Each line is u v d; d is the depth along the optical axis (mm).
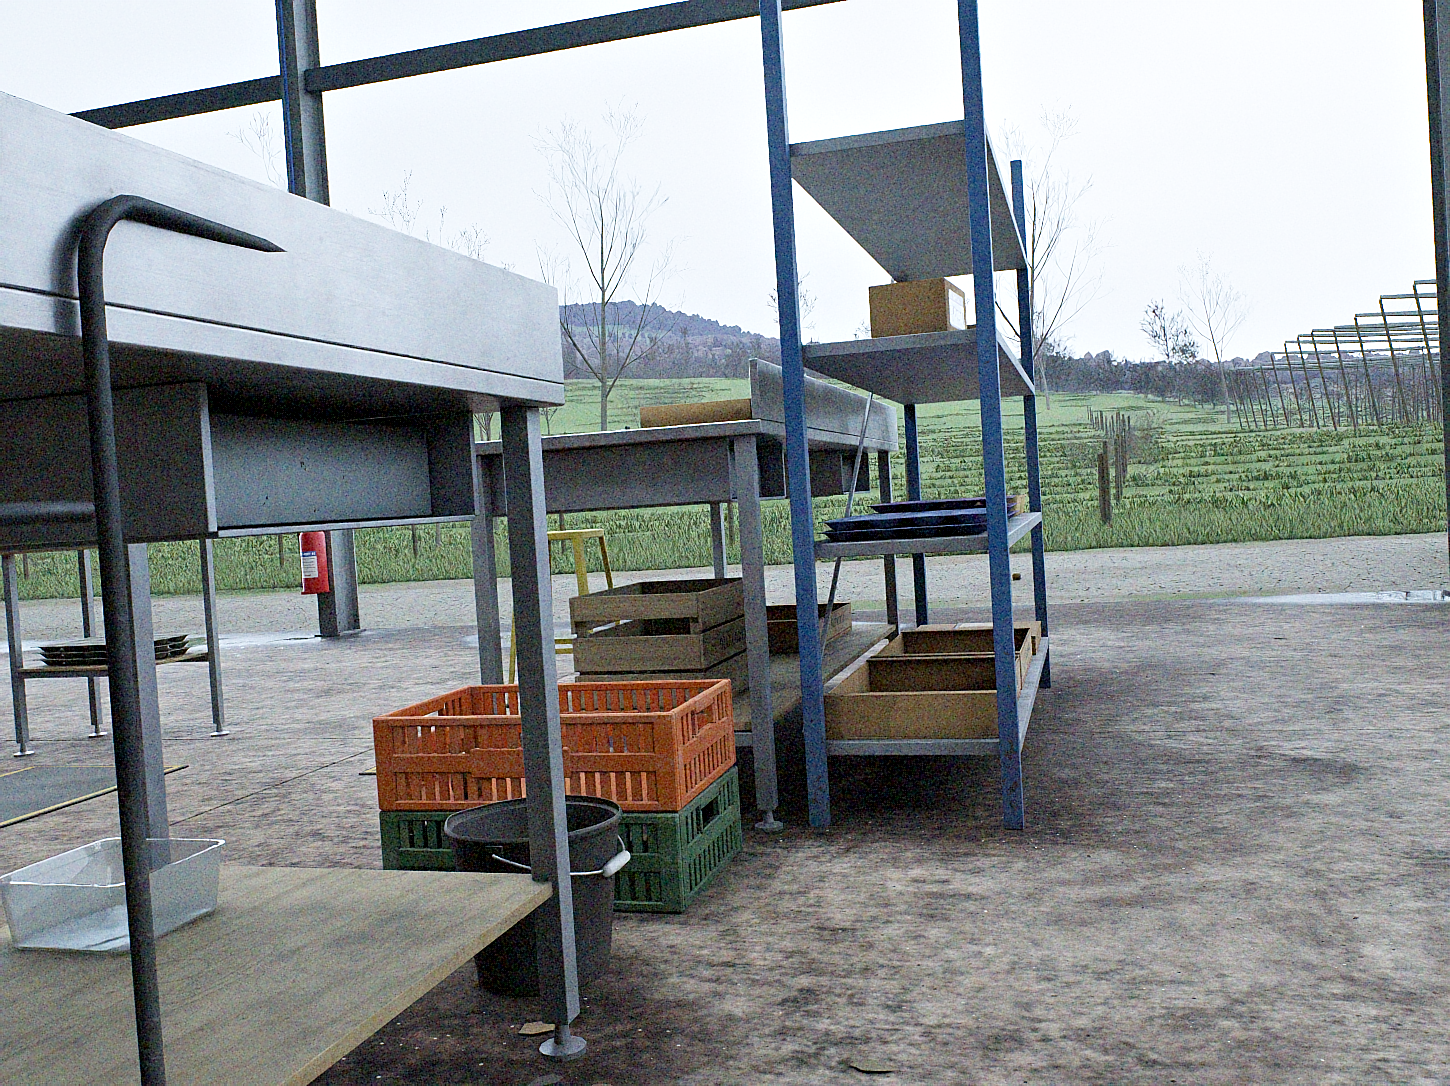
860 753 2768
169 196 973
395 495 1569
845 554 2756
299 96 8158
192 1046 1200
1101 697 4162
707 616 2961
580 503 2907
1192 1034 1627
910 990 1830
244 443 1293
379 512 1532
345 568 8500
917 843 2587
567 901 1688
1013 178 4376
